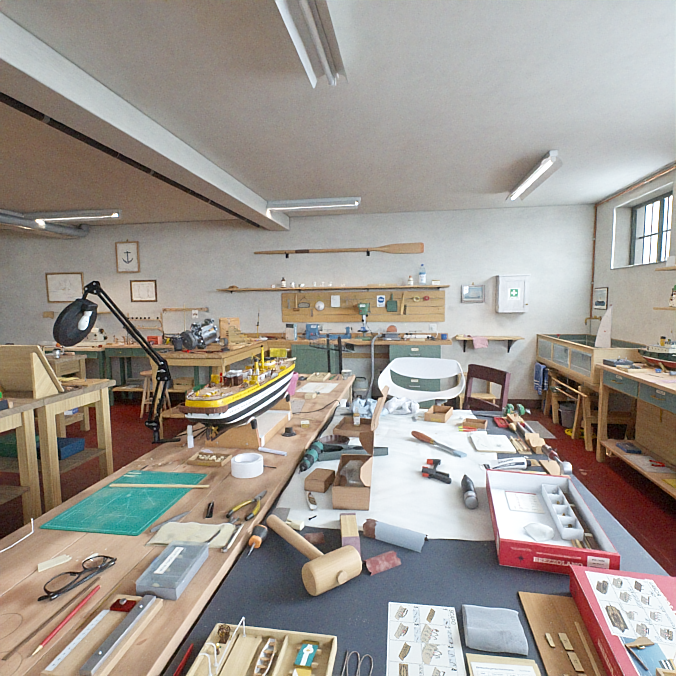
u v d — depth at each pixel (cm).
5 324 623.9
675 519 256.8
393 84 214.1
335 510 116.3
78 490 306.6
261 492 121.5
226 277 565.2
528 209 500.5
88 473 337.2
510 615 76.3
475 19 165.1
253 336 565.4
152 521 107.3
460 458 153.3
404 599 81.5
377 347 543.6
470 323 523.2
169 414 417.0
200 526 104.7
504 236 507.4
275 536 103.9
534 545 89.1
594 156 326.6
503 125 266.3
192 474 136.4
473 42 179.9
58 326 158.6
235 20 164.0
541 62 195.8
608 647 63.7
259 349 486.4
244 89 217.3
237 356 423.1
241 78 206.6
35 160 320.5
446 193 434.8
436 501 120.9
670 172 351.4
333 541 101.5
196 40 176.2
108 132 227.1
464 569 90.3
